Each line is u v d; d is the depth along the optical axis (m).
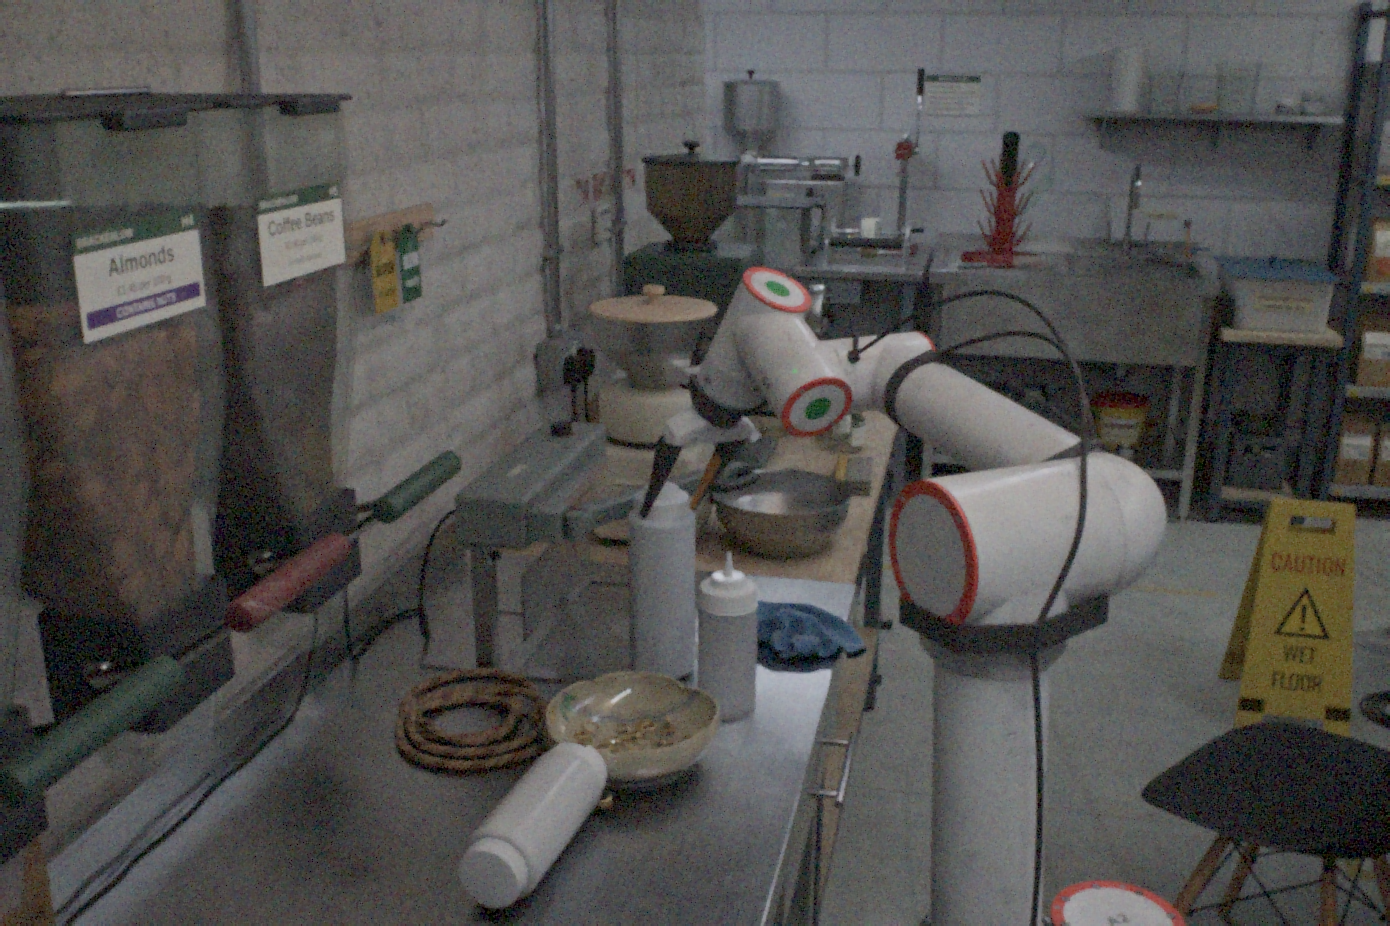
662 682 1.519
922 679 3.555
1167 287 4.505
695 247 2.475
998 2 4.921
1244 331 4.545
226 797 1.362
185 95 0.968
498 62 2.118
